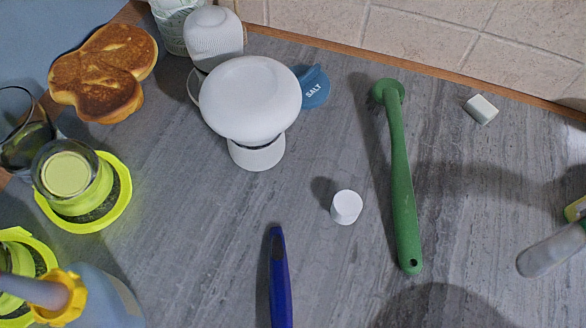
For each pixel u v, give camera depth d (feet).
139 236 1.168
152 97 1.492
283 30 1.723
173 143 1.366
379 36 1.551
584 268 1.092
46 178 0.953
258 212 1.214
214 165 1.314
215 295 1.069
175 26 1.468
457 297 1.060
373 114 1.441
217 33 1.137
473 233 1.171
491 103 1.478
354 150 1.349
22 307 0.950
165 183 1.274
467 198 1.241
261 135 0.958
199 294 1.071
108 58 1.384
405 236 1.112
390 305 1.053
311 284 1.088
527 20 1.223
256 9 1.658
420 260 1.083
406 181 1.185
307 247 1.149
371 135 1.386
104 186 1.117
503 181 1.276
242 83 1.002
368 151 1.346
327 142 1.368
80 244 1.149
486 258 1.124
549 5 1.138
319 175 1.291
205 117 0.985
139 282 1.087
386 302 1.057
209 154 1.339
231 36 1.162
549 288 1.063
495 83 1.529
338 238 1.165
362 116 1.436
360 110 1.452
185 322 1.027
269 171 1.300
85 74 1.360
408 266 1.072
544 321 1.008
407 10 1.391
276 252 1.141
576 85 1.360
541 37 1.255
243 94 0.980
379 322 1.027
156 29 1.732
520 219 1.195
